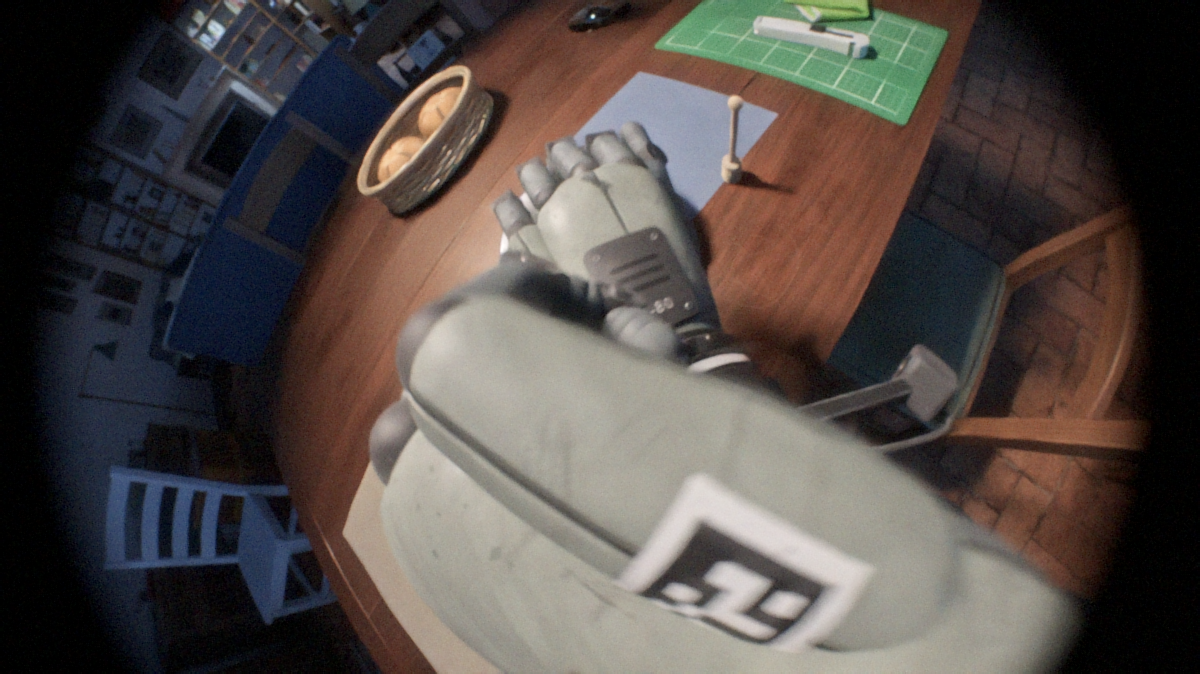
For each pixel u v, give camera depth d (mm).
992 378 702
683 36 405
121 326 2043
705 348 116
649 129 387
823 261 286
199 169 3107
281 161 721
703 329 125
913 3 282
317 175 1779
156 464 1362
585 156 162
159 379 2107
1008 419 310
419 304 461
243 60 2563
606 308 77
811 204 300
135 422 1659
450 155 477
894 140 274
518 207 169
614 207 142
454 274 447
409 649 356
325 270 608
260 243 764
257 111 3024
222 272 1583
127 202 2407
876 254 267
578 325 77
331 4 2380
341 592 421
